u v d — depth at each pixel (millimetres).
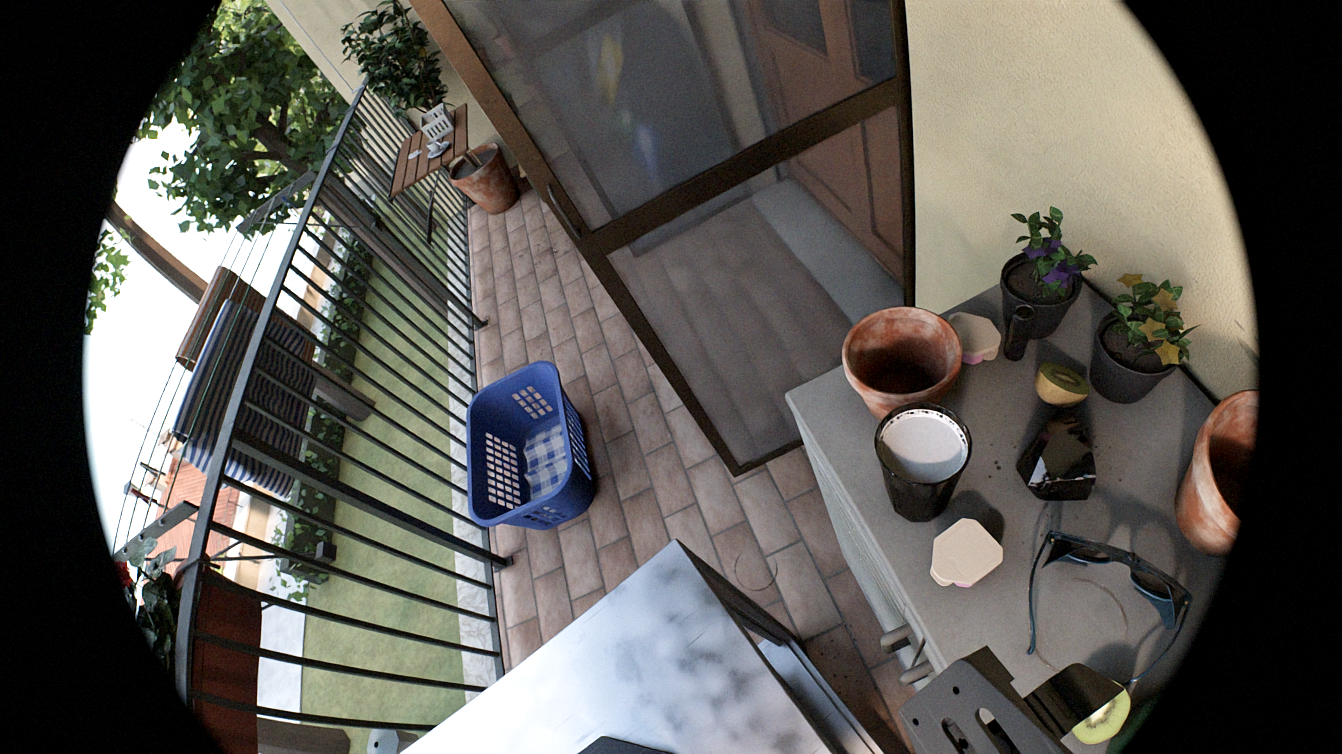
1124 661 393
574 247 2693
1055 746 129
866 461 596
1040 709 155
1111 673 393
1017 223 715
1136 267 534
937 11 633
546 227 2914
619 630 607
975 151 724
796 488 1535
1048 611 444
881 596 810
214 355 1252
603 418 1964
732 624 565
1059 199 608
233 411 1016
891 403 525
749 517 1538
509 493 1807
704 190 838
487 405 1922
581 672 593
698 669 550
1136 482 470
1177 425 479
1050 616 441
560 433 1955
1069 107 515
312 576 10258
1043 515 492
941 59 683
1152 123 417
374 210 20664
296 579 9621
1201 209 406
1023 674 425
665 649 575
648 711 543
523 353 2357
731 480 1628
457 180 2960
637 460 1800
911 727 174
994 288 657
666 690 549
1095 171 527
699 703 530
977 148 716
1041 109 558
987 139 684
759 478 1596
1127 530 451
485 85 626
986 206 768
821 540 1424
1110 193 521
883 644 602
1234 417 378
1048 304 545
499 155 2995
